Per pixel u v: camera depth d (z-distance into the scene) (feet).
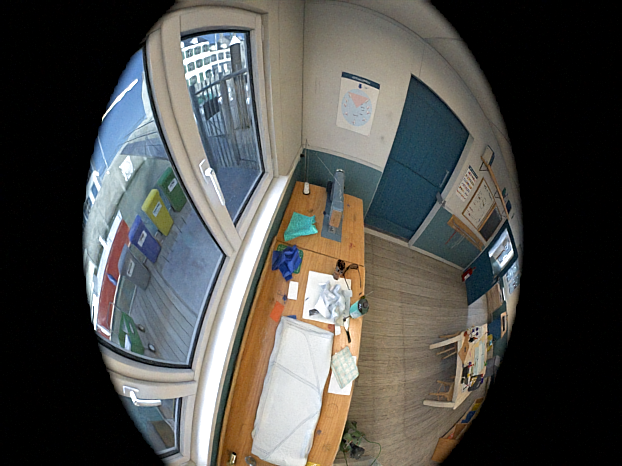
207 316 1.653
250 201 2.525
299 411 1.928
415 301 5.395
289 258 3.440
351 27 1.669
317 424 1.781
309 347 2.614
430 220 5.050
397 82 2.324
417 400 2.857
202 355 1.429
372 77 2.599
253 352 2.522
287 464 1.129
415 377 3.535
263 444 1.417
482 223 2.736
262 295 3.157
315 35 2.142
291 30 1.615
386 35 1.410
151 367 0.474
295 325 2.840
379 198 6.149
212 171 1.182
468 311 4.158
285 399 2.045
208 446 0.622
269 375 2.226
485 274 2.883
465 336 1.927
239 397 1.966
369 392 3.705
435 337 4.226
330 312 2.948
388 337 4.753
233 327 1.779
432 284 5.726
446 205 4.024
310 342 2.671
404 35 1.075
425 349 4.086
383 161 4.404
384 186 5.608
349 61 2.506
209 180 1.276
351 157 4.797
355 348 2.599
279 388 2.161
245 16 0.619
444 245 5.493
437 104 2.093
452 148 2.672
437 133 2.815
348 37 1.947
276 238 3.922
